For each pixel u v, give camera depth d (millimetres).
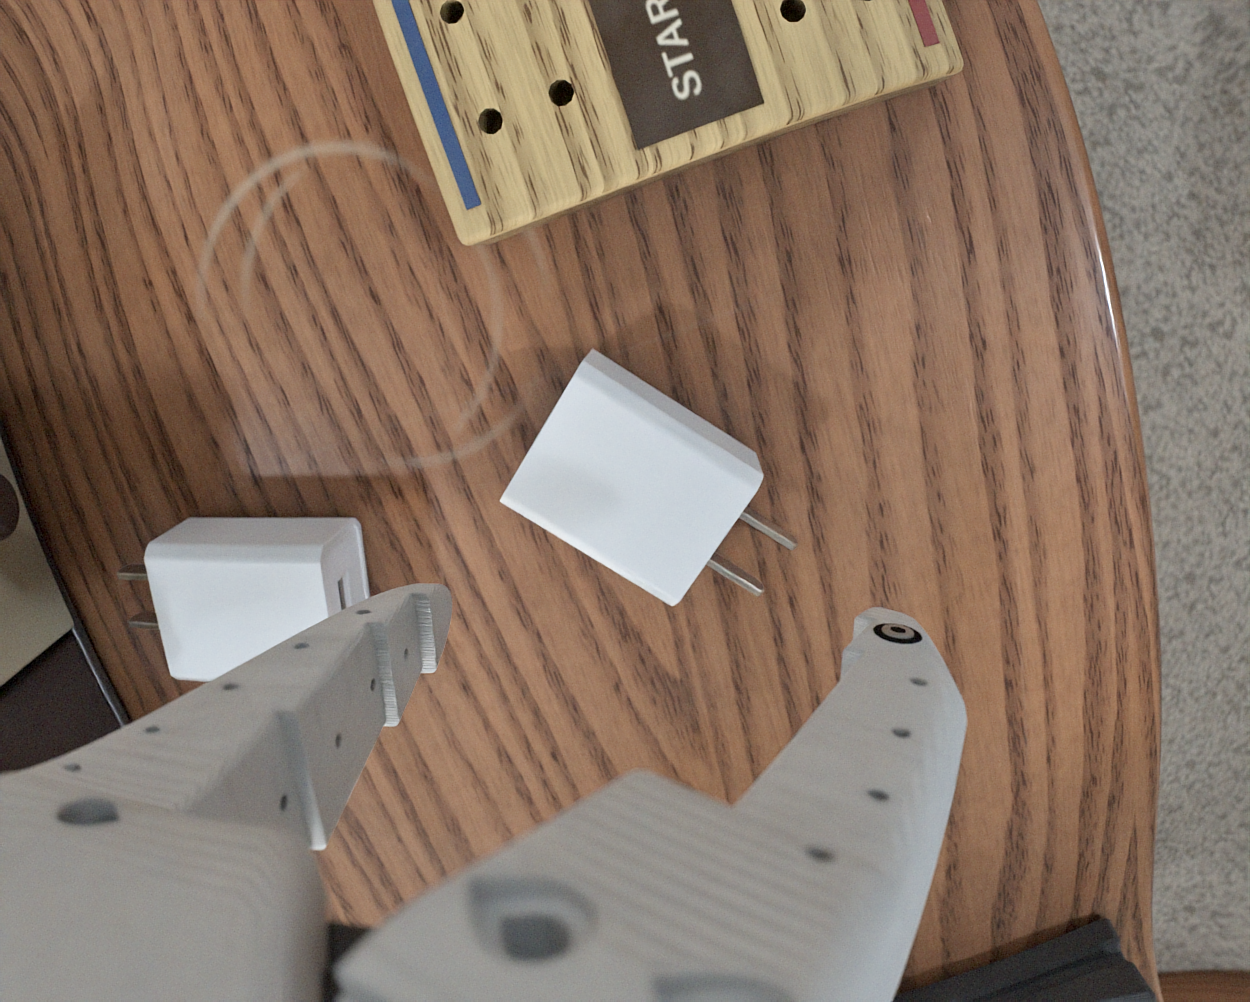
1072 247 164
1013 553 184
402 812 217
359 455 188
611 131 146
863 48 139
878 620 95
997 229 164
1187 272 822
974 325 170
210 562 172
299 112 167
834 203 165
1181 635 946
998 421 175
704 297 172
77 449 193
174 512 196
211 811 62
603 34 141
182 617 176
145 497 195
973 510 181
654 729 204
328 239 174
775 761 68
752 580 177
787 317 172
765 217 167
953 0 151
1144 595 184
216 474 192
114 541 200
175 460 192
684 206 167
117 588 204
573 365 178
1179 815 1027
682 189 166
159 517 196
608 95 145
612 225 169
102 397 188
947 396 175
